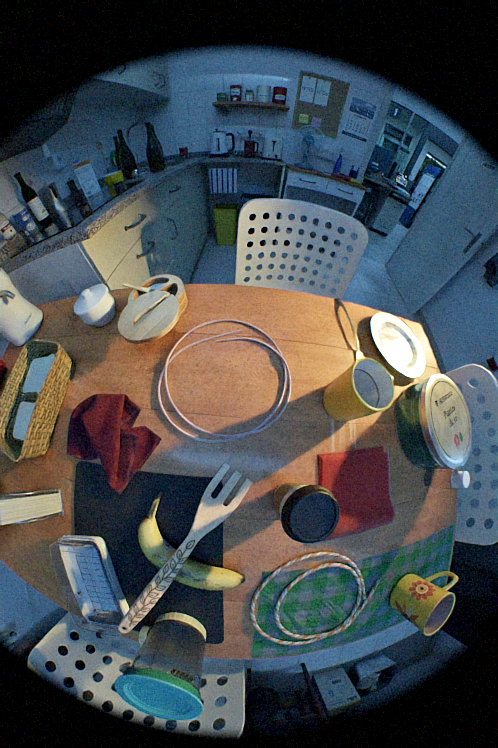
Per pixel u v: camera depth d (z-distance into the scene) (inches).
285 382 12.15
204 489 9.82
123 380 12.14
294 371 12.66
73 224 11.59
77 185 18.03
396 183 57.41
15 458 7.24
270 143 26.06
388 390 8.68
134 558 7.96
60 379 10.65
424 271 44.59
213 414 11.50
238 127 24.95
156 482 9.82
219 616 6.76
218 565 8.18
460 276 32.45
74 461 9.94
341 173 34.50
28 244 11.90
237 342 13.35
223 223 55.01
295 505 6.08
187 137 27.95
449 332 42.08
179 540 8.65
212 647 5.69
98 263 15.60
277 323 14.09
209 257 61.53
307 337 13.73
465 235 22.48
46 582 5.96
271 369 12.66
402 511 9.11
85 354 12.90
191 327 13.77
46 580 6.04
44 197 12.43
